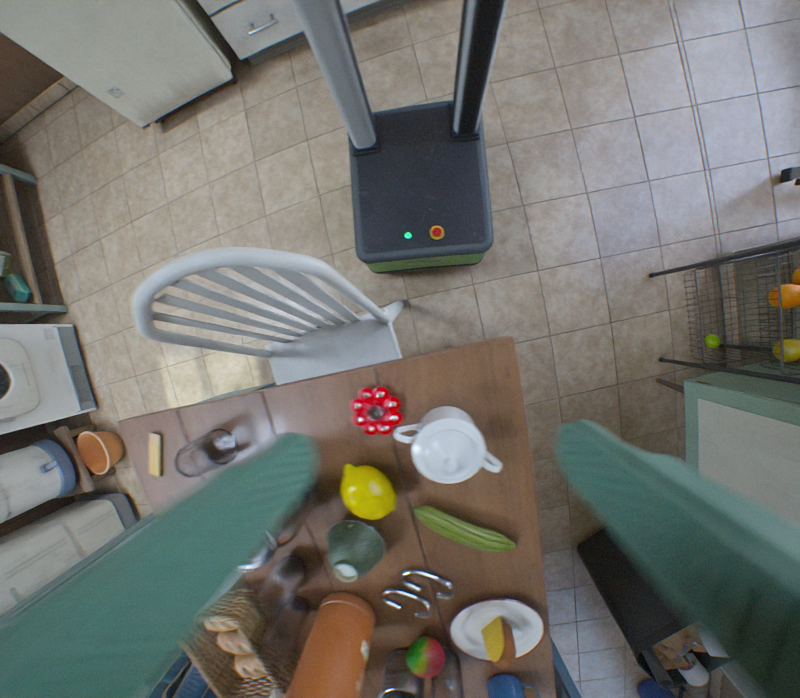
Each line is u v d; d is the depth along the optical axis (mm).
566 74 918
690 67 853
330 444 420
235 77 1053
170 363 1320
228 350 596
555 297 1060
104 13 642
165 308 1277
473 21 421
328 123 1055
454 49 952
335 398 408
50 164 1246
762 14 785
